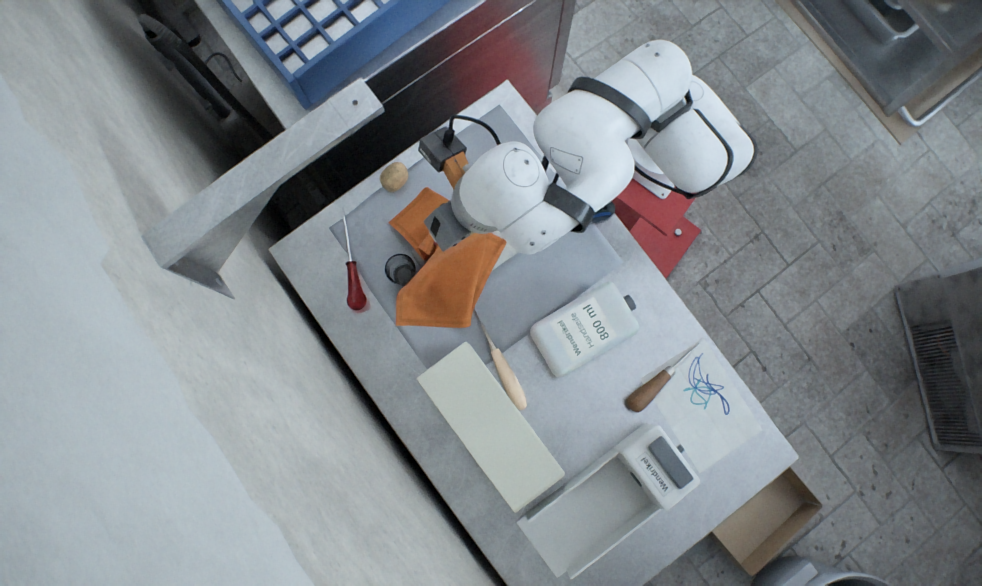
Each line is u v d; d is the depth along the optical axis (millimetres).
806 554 1961
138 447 389
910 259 2090
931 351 1925
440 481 1170
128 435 387
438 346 1203
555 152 820
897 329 2058
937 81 2172
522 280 1219
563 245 1228
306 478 637
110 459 352
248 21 1172
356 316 1211
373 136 1358
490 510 1163
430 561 862
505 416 1088
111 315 474
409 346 1204
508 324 1208
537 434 1181
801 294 2074
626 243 1229
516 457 1078
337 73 1120
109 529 310
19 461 281
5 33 640
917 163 2136
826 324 2061
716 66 2183
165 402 465
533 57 1530
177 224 650
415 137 1496
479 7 1183
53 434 318
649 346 1203
